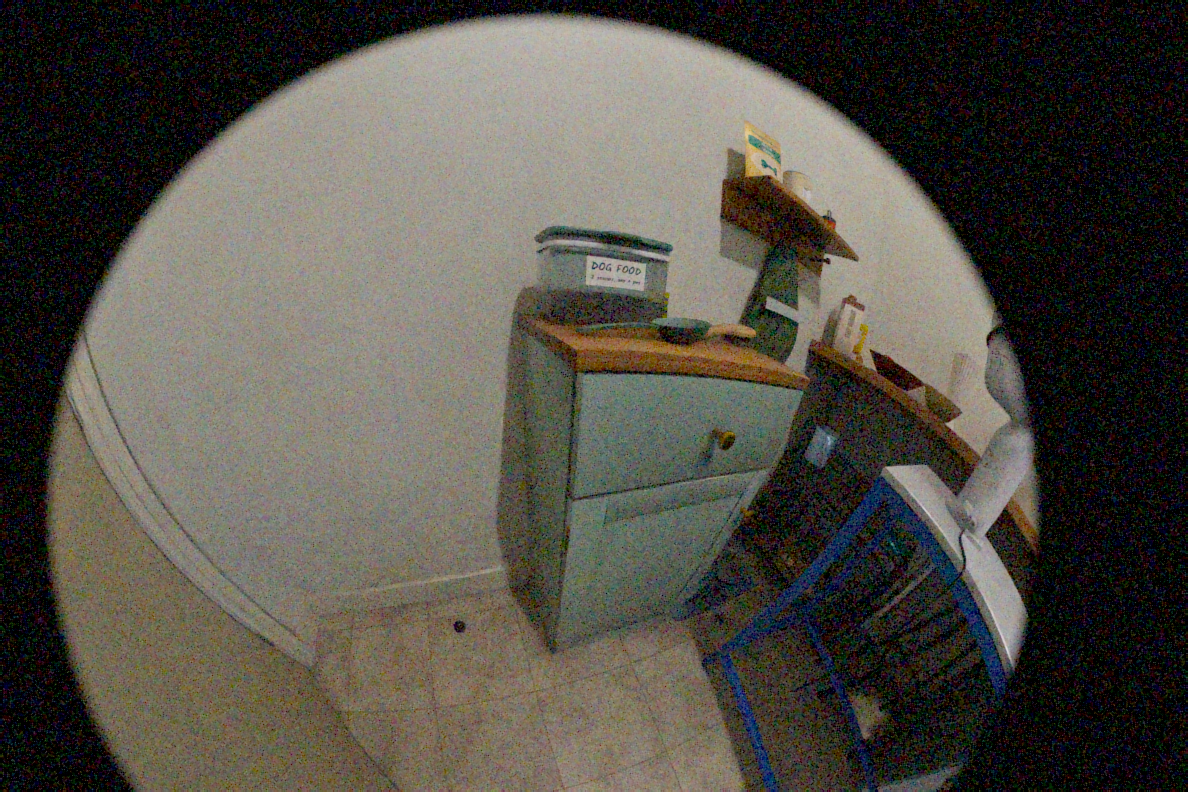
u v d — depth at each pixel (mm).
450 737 628
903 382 373
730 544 1130
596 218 333
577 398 270
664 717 663
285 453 472
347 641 808
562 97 136
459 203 275
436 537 771
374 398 474
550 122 180
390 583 859
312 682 643
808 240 321
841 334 476
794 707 593
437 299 387
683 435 322
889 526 401
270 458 463
